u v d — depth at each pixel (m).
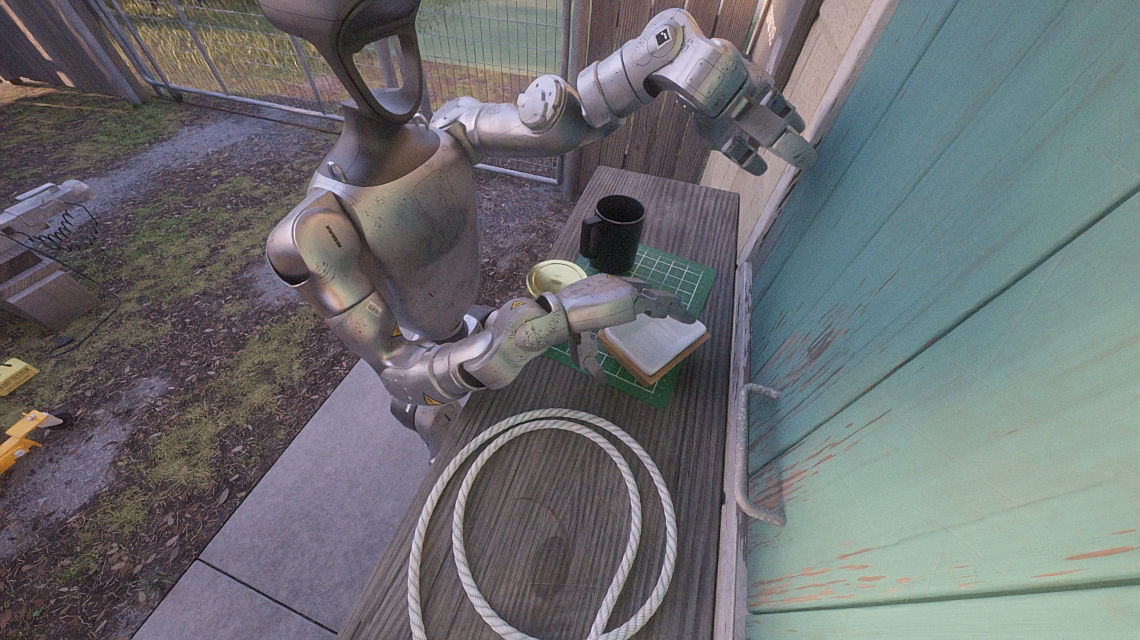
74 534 1.152
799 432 0.313
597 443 0.445
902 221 0.258
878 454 0.220
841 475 0.247
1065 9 0.178
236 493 1.244
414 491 1.265
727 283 0.626
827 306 0.327
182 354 1.588
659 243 0.689
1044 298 0.154
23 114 3.044
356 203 0.409
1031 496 0.138
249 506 1.220
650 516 0.396
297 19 0.316
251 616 1.041
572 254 0.663
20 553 1.115
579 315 0.390
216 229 2.132
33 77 3.390
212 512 1.205
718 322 0.570
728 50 0.318
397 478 1.290
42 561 1.104
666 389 0.491
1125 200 0.137
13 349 1.580
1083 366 0.134
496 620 0.328
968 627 0.145
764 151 0.700
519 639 0.321
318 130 2.961
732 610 0.321
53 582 1.073
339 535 1.175
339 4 0.298
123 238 2.063
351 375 1.545
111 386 1.482
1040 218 0.164
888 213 0.279
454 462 0.417
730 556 0.354
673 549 0.368
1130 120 0.139
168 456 1.315
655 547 0.377
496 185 2.497
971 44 0.239
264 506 1.222
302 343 1.641
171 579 1.088
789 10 0.762
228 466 1.299
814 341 0.332
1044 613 0.124
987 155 0.202
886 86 0.333
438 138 0.491
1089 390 0.130
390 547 0.371
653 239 0.696
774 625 0.269
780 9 0.879
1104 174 0.143
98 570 1.096
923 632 0.162
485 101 3.406
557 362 0.517
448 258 0.530
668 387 0.493
